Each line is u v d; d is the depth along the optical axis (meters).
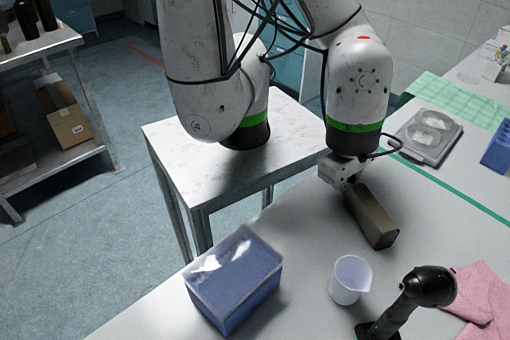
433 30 2.061
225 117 0.502
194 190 0.646
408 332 0.433
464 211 0.608
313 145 0.767
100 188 1.852
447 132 0.779
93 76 2.993
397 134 0.766
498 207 0.616
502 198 0.636
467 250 0.538
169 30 0.408
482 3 1.732
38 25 1.544
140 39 3.759
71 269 1.442
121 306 1.320
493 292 0.463
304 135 0.797
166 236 1.605
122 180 1.907
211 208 0.654
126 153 2.102
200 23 0.400
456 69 1.144
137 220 1.679
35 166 1.644
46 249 1.517
